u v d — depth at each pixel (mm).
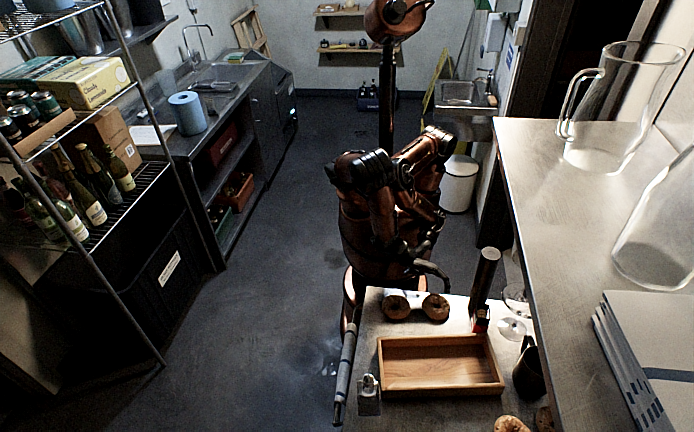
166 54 2677
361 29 3910
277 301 2352
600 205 594
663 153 683
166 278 2028
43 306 1868
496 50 2242
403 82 4181
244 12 3787
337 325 2197
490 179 2255
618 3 3349
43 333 1919
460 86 2503
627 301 404
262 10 3980
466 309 1183
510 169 679
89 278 2062
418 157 1184
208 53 3206
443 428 935
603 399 383
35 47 1770
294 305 2322
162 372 2053
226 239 2651
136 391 1984
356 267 1539
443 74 4039
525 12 1810
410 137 3673
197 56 3009
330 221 2862
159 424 1853
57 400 1980
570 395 388
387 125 1265
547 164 683
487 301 1199
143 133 2192
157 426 1847
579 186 631
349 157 1067
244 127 2825
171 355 2126
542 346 433
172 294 2106
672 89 719
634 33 841
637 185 623
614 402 381
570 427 366
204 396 1940
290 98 3537
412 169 1154
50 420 1907
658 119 751
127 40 2016
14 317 1771
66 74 1489
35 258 1845
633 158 678
